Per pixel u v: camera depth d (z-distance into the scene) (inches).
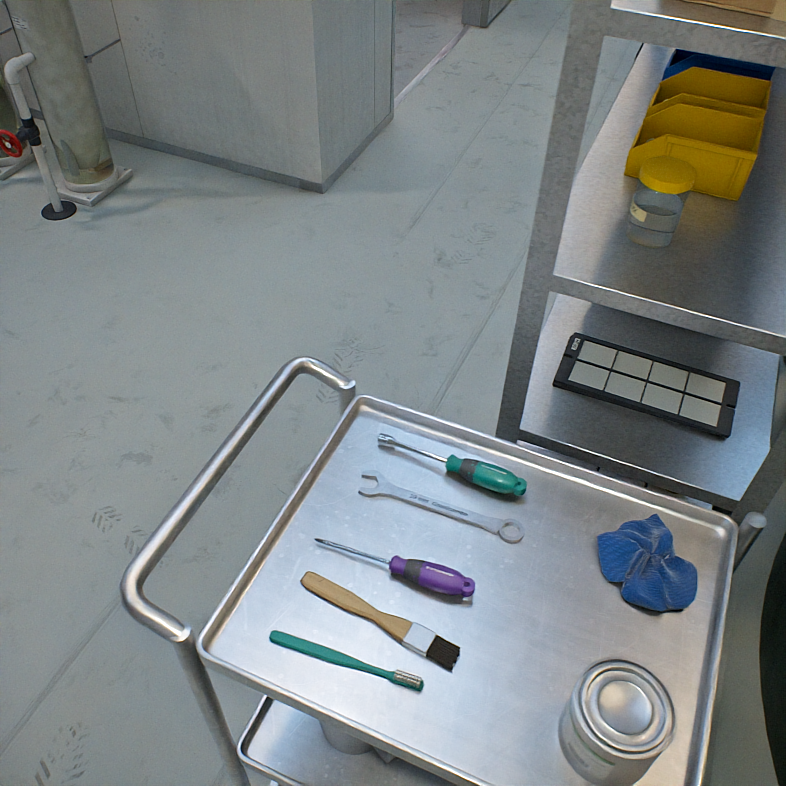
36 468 81.22
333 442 40.60
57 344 94.47
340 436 41.19
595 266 38.07
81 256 106.89
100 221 112.84
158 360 92.93
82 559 73.80
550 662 32.81
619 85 148.38
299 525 37.32
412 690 31.84
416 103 141.19
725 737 46.45
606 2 28.30
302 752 42.32
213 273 104.93
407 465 40.03
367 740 30.37
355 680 32.08
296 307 100.37
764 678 48.24
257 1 101.66
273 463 82.42
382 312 100.08
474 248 110.33
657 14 28.02
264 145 117.52
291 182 120.15
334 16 105.41
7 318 97.58
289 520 37.46
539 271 37.66
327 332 97.14
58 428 85.12
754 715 47.41
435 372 92.60
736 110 44.40
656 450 45.20
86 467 81.46
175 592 71.61
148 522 76.87
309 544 36.59
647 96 51.23
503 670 32.52
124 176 119.83
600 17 28.73
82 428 85.20
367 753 42.36
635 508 38.47
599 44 29.39
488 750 30.26
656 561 34.95
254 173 122.01
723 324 35.60
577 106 31.36
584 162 45.06
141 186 119.63
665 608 34.42
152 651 67.60
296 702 30.78
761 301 36.46
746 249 39.37
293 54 104.82
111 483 80.09
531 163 127.22
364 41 116.58
